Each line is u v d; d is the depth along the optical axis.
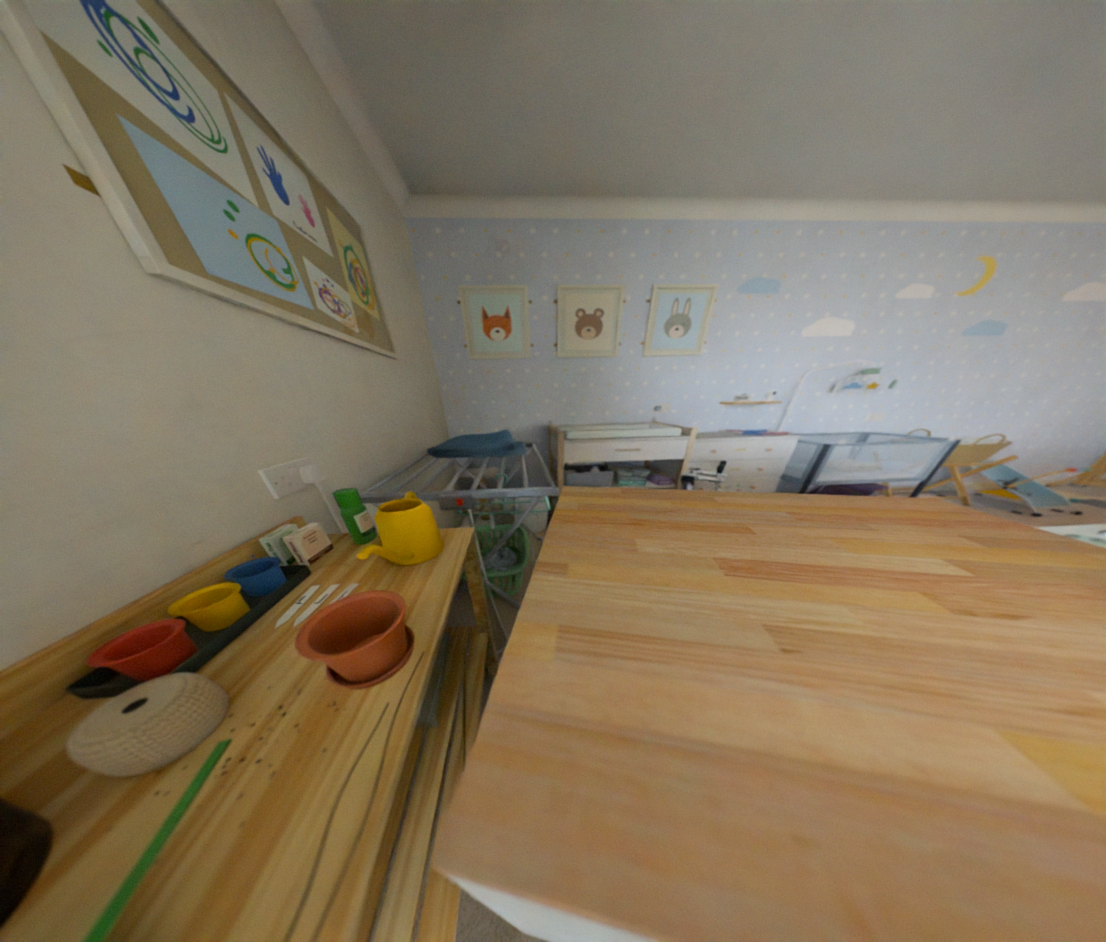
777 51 0.868
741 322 1.873
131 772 0.226
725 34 0.824
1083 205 1.633
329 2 0.739
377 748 0.250
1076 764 0.162
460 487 2.382
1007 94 1.012
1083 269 1.840
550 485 0.813
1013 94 1.012
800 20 0.797
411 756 0.562
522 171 1.298
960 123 1.117
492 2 0.746
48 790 0.228
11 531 0.286
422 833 0.461
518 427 2.146
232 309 0.532
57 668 0.298
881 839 0.137
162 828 0.185
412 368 1.470
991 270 1.810
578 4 0.754
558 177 1.339
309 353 0.727
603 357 1.931
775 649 0.240
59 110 0.329
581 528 0.473
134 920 0.169
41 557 0.303
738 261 1.702
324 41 0.814
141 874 0.166
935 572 0.336
